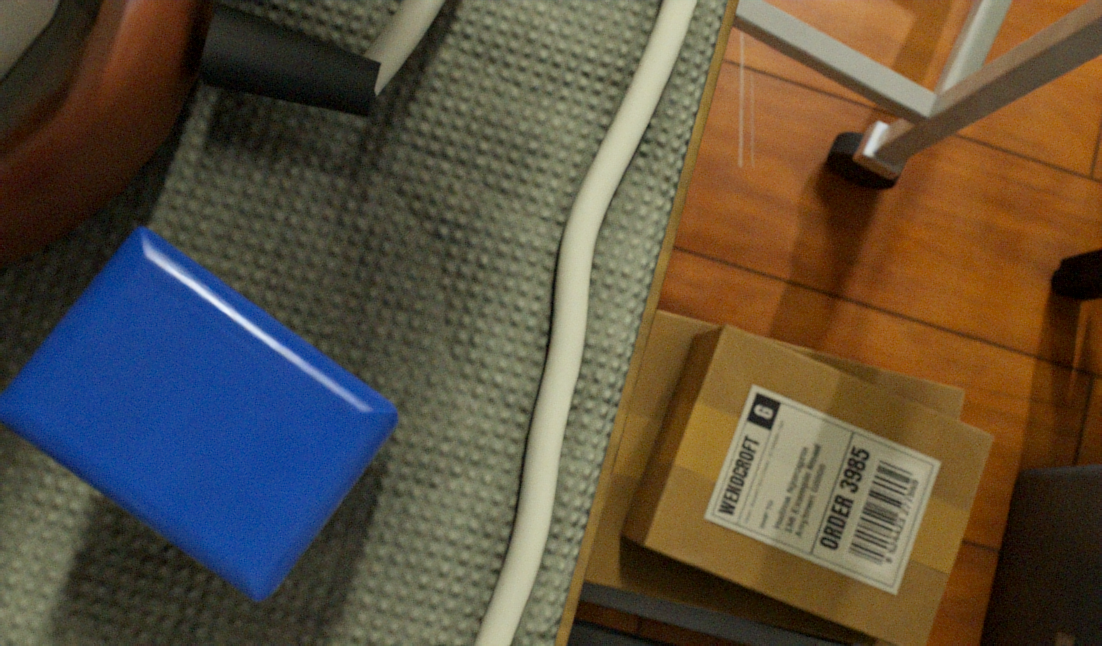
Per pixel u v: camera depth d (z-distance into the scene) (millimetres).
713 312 1106
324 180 190
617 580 900
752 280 1115
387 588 184
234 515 124
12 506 178
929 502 848
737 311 1109
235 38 172
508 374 191
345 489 129
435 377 189
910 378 951
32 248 176
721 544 824
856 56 936
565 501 190
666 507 821
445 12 196
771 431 837
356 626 183
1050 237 1162
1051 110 1177
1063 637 966
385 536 185
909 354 1128
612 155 191
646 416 918
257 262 187
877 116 1151
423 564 185
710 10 203
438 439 188
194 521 124
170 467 124
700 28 202
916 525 844
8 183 152
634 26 200
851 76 934
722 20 208
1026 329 1148
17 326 181
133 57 157
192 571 180
